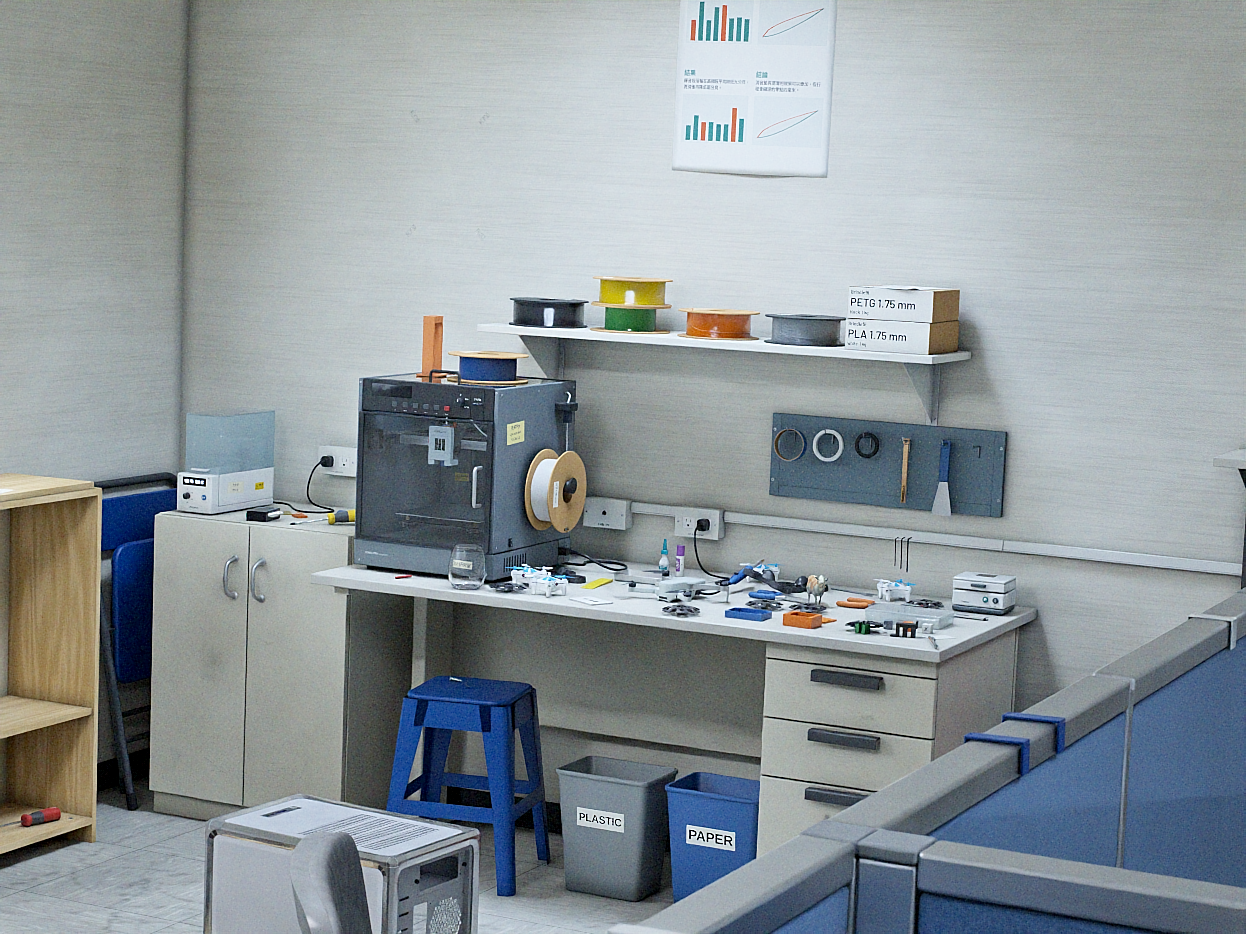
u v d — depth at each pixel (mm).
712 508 6418
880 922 2003
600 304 6251
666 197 6408
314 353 6912
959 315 6092
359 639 6464
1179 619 5916
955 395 6113
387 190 6768
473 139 6640
